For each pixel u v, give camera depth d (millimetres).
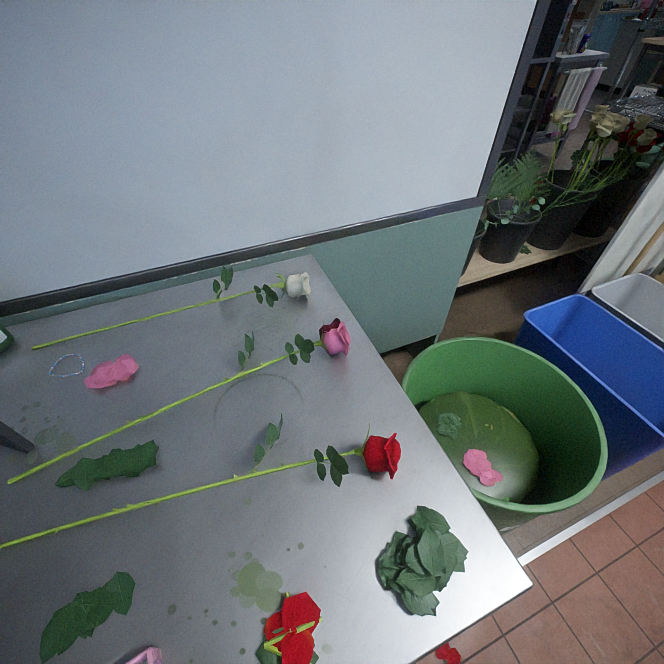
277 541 429
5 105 525
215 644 363
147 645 363
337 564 412
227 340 665
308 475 486
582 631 1043
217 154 685
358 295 1125
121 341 664
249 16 566
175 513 452
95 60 530
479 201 1056
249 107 653
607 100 1878
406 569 392
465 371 1145
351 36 641
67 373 611
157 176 669
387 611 382
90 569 410
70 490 472
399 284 1170
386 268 1092
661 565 1159
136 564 413
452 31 704
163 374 609
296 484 477
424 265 1155
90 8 493
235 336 672
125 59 543
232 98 632
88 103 560
